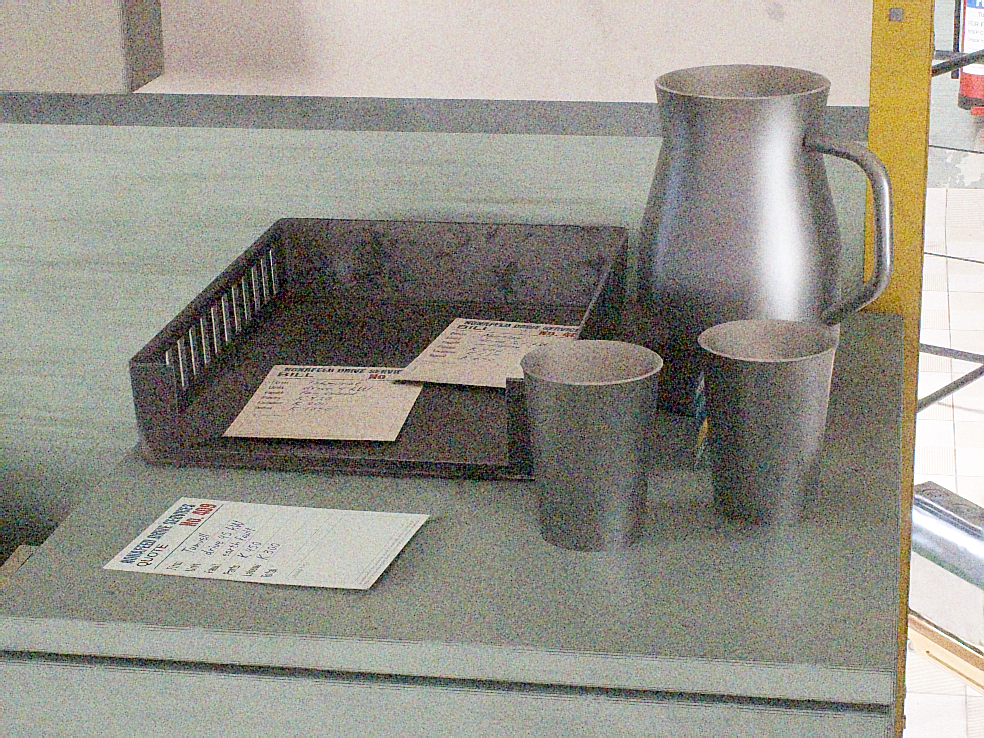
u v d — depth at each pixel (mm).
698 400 1327
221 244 1715
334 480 1327
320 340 1572
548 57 1627
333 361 1527
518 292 1635
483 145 1656
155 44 1654
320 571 1194
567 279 1626
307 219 1649
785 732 1097
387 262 1646
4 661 1161
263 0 1651
